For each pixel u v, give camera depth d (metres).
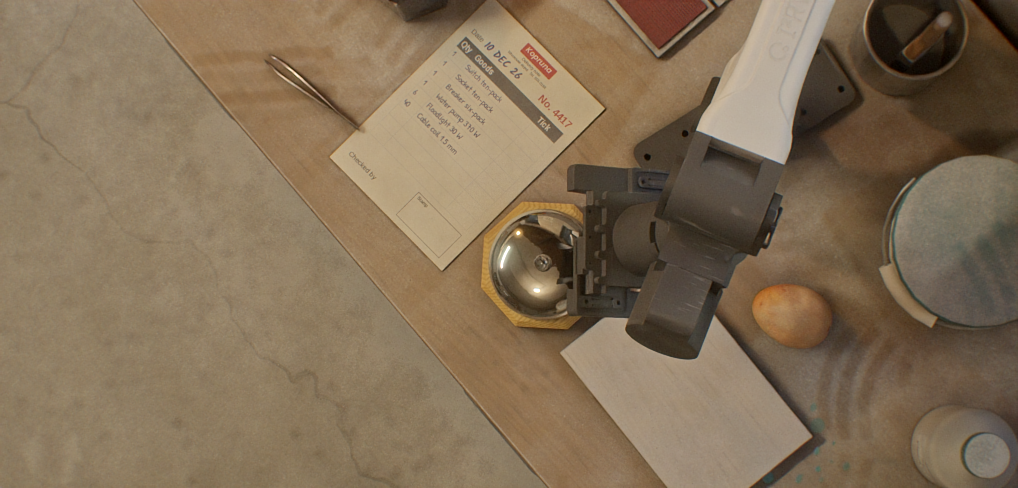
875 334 1.685
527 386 1.703
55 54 2.630
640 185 1.484
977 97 1.690
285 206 2.597
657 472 1.676
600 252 1.440
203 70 1.738
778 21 1.295
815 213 1.694
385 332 2.579
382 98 1.725
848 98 1.687
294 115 1.730
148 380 2.597
